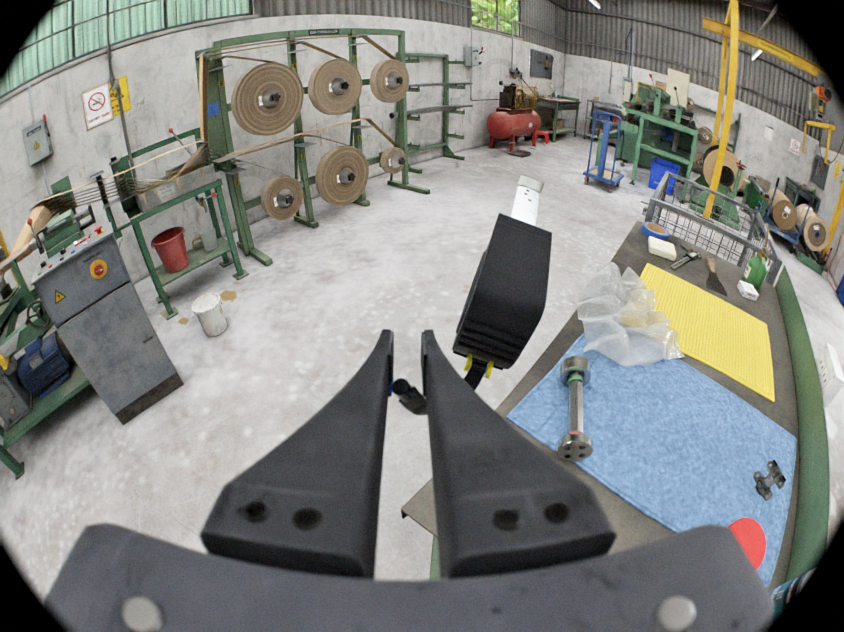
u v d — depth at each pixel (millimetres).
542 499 53
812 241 2661
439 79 4145
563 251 2647
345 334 1943
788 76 2917
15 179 1227
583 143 6376
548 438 470
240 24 2106
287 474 58
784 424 405
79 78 1324
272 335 1940
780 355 547
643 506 364
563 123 6682
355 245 2738
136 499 1079
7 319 1021
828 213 2789
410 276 2378
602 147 3622
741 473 359
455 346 180
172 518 1052
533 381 561
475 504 53
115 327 1213
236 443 1381
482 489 56
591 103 6661
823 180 2928
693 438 432
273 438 1417
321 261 2563
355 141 3015
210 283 2391
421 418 1513
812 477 267
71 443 1215
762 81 3484
